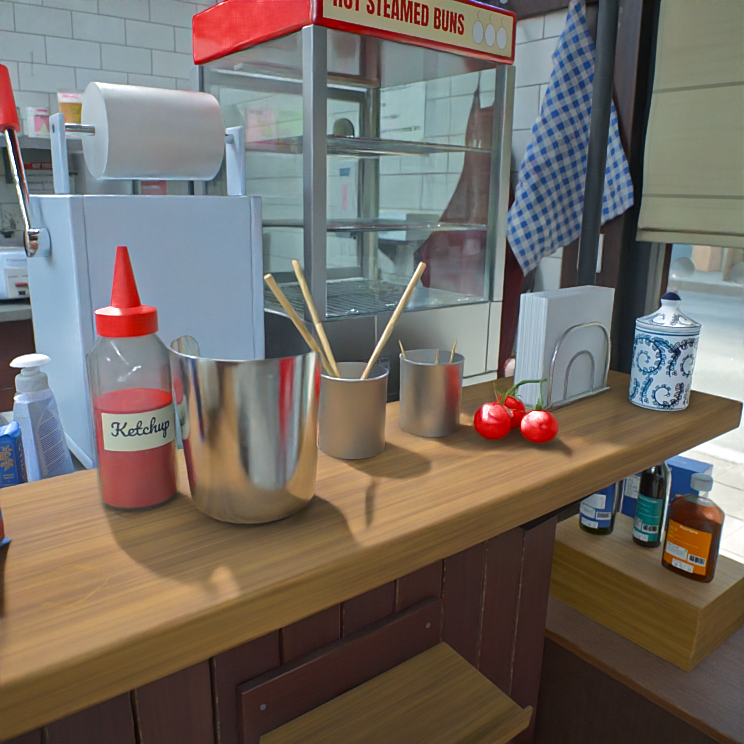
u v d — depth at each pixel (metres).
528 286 1.643
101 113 0.701
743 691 1.004
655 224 1.320
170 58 2.640
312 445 0.475
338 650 0.785
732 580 1.095
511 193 1.598
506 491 0.539
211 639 0.383
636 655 1.090
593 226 0.881
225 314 0.817
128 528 0.468
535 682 1.120
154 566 0.420
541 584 1.063
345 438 0.596
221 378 0.426
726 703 0.979
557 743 1.193
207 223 0.778
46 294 0.817
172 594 0.391
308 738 0.717
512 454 0.618
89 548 0.439
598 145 0.855
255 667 0.731
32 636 0.349
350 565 0.440
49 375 0.870
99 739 0.629
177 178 0.787
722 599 1.066
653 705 1.020
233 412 0.433
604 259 1.476
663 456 0.689
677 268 1.415
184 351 0.493
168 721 0.675
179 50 2.654
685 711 0.967
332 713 0.752
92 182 2.131
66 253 0.713
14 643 0.342
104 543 0.446
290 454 0.456
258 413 0.435
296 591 0.415
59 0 2.350
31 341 2.015
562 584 1.230
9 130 0.785
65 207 0.691
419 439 0.653
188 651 0.375
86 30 2.428
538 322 0.730
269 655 0.740
